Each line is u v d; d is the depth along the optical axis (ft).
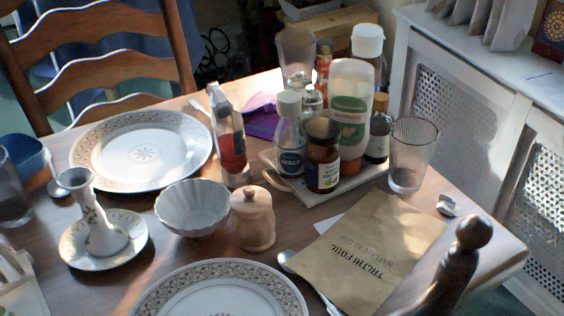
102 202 2.905
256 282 2.521
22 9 5.654
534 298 5.389
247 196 2.490
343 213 2.945
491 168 5.071
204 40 8.205
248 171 3.012
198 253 2.694
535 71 4.502
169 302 2.424
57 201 2.892
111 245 2.597
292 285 2.489
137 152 3.165
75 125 4.161
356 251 2.753
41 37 3.662
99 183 2.906
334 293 2.546
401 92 5.736
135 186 2.915
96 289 2.509
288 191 3.001
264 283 2.515
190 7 6.650
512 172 4.939
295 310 2.408
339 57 6.596
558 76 4.463
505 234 2.903
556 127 4.232
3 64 3.564
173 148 3.208
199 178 2.790
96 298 2.474
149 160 3.121
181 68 4.298
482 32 4.892
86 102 6.343
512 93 4.457
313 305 2.513
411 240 2.827
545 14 4.458
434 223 2.921
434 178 3.193
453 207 3.017
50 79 8.178
